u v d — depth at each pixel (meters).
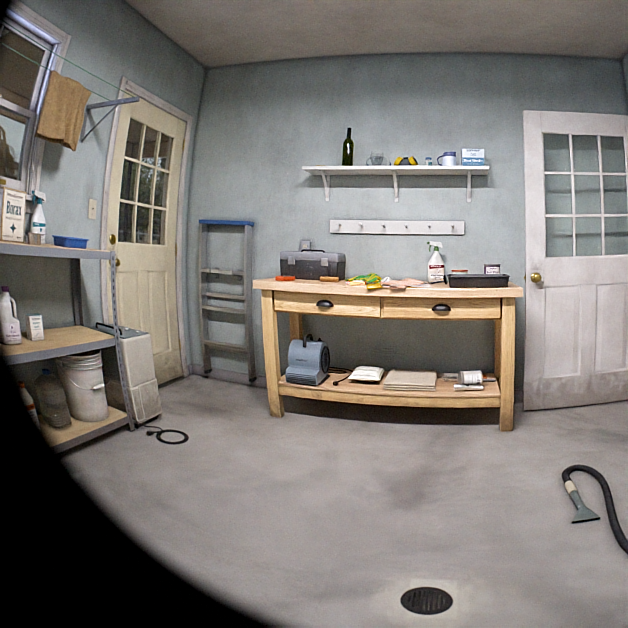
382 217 3.001
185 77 2.838
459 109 3.121
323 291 2.322
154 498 1.005
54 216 1.510
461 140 3.088
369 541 1.106
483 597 0.810
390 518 1.287
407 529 1.215
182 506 1.031
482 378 2.443
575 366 2.662
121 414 1.500
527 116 2.881
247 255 2.857
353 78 3.147
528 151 2.846
